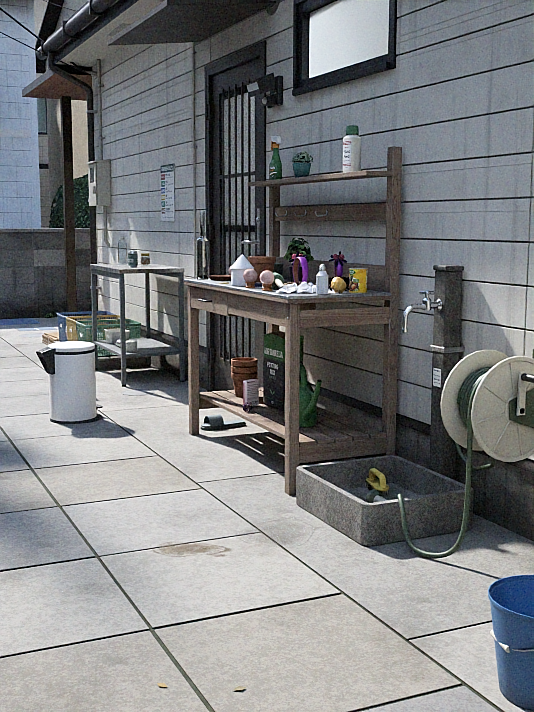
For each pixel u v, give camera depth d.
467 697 2.154
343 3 4.268
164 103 6.570
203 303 4.539
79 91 9.408
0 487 3.857
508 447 2.920
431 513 3.241
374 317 3.808
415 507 3.209
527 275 3.160
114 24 6.606
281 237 4.924
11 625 2.534
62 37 7.508
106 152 8.088
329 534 3.280
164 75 6.535
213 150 5.787
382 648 2.403
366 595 2.742
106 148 8.081
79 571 2.928
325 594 2.749
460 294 3.465
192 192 6.145
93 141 8.330
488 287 3.350
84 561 3.015
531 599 2.270
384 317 3.829
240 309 4.116
